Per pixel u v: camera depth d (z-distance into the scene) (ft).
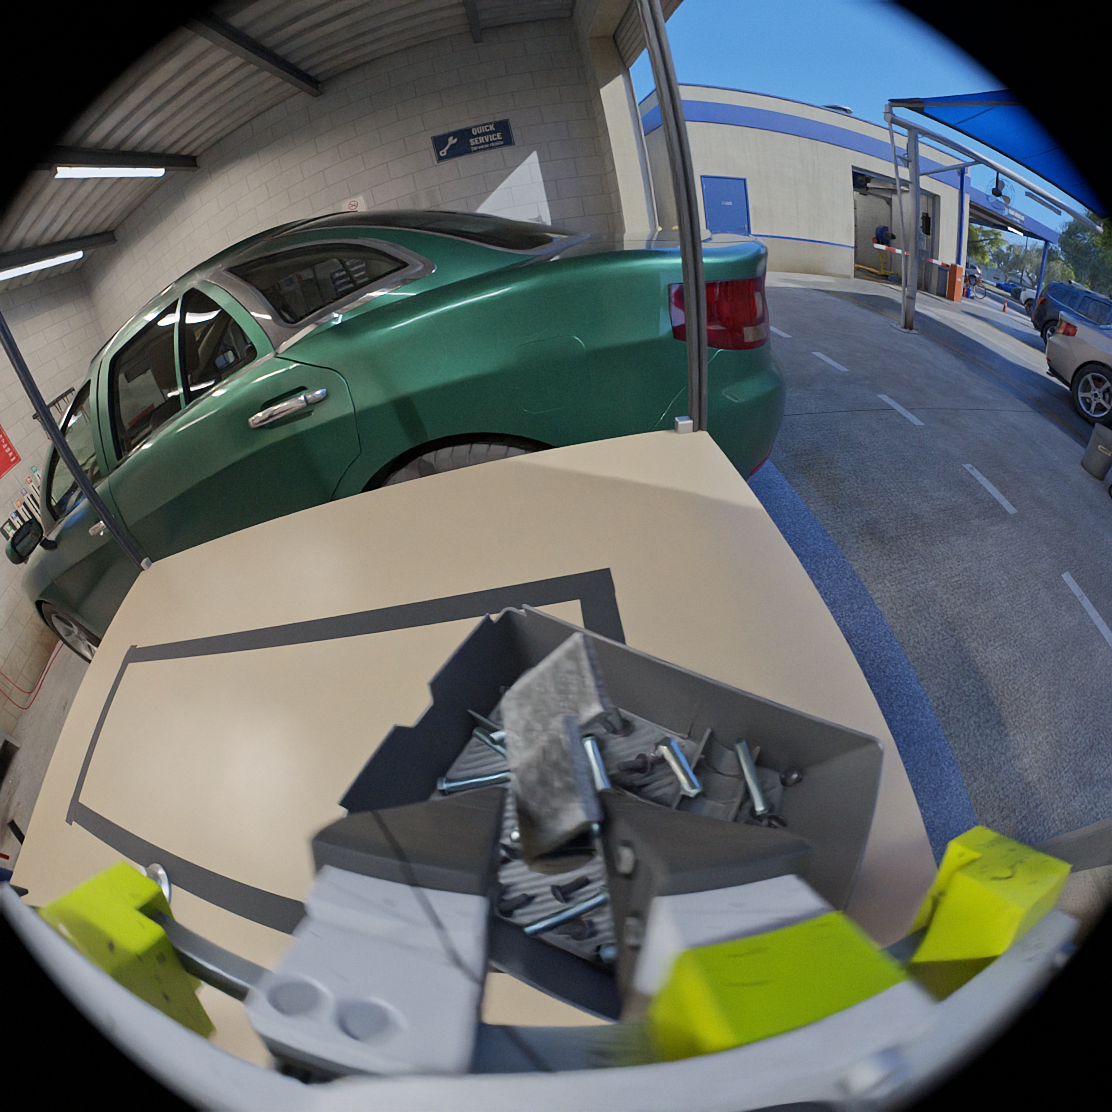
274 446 2.729
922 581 3.802
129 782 0.837
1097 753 1.401
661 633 1.037
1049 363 6.722
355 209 8.528
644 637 1.039
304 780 0.870
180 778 0.867
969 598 3.420
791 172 16.482
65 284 5.405
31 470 5.644
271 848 0.726
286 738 0.967
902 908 0.414
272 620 1.329
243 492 2.977
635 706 0.850
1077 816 1.193
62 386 6.648
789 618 0.985
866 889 0.481
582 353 2.565
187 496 2.885
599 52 4.911
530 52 5.396
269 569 1.566
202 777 0.874
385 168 7.763
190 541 3.248
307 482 2.965
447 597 1.260
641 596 1.134
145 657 1.309
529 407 2.753
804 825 0.559
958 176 12.082
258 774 0.885
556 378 2.653
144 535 3.090
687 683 0.703
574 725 0.290
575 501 1.490
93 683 1.237
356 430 2.714
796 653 0.911
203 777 0.874
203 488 2.866
